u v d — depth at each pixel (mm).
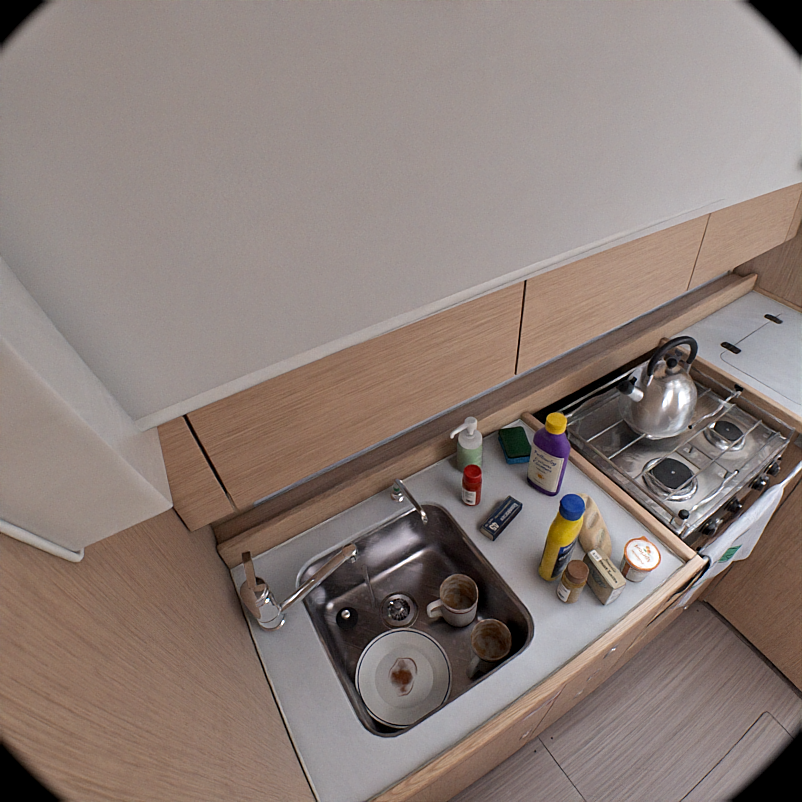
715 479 1057
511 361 924
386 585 1072
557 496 1016
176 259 222
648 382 1091
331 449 797
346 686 772
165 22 136
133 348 256
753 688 1363
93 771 191
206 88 162
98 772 195
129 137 162
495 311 817
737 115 358
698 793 1153
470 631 974
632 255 940
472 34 194
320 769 664
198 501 708
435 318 752
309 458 781
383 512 1026
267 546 970
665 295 1106
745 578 1401
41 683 193
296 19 156
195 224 211
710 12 238
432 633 979
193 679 416
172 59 147
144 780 234
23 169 150
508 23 197
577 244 417
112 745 224
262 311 286
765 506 941
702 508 1002
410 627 994
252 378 337
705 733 1291
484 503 1020
